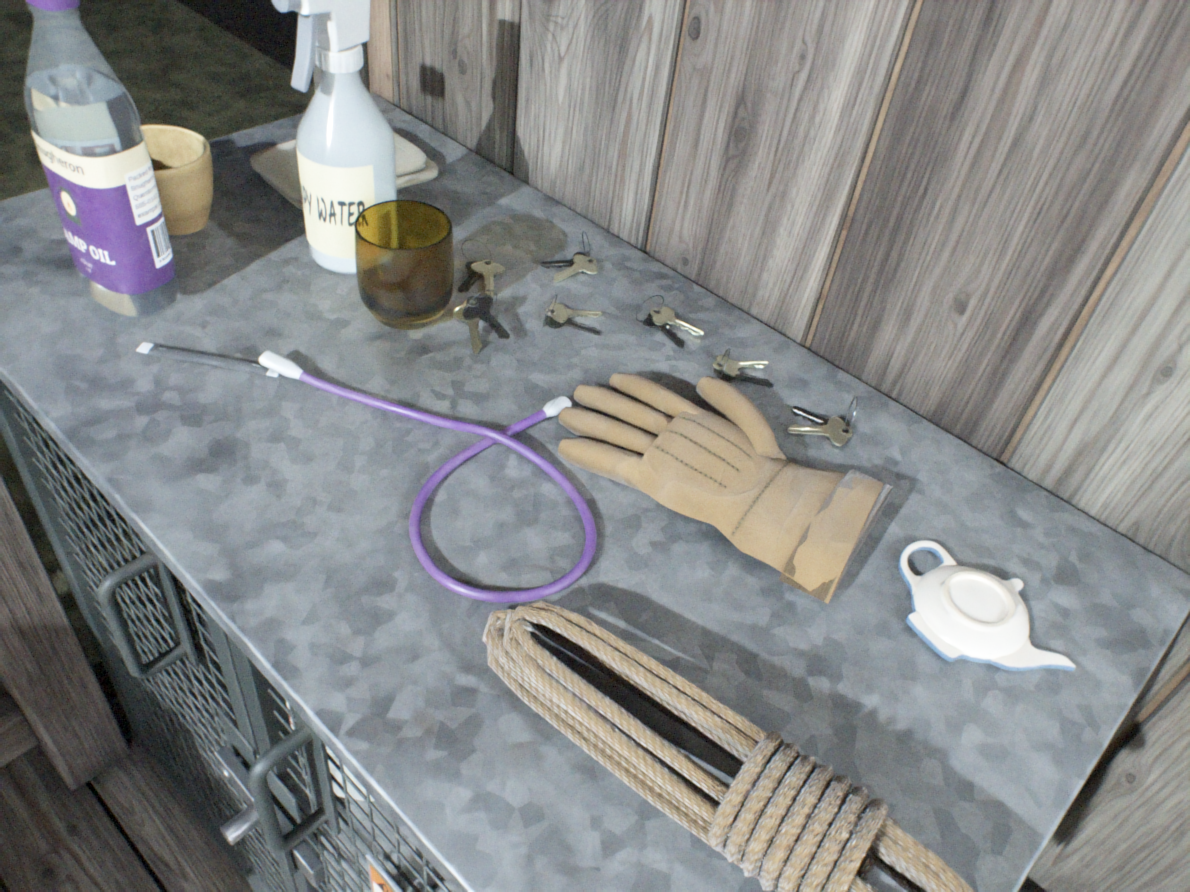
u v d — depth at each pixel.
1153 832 0.819
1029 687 0.602
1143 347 0.641
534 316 0.830
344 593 0.601
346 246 0.822
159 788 1.373
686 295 0.877
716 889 0.492
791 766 0.501
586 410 0.722
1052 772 0.560
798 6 0.702
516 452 0.707
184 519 0.631
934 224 0.706
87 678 1.256
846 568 0.649
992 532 0.697
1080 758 0.569
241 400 0.718
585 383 0.772
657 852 0.503
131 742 1.418
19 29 3.149
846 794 0.480
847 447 0.748
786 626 0.617
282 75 3.099
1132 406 0.664
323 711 0.542
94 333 0.756
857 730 0.568
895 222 0.727
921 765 0.555
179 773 1.336
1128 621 0.649
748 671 0.590
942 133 0.670
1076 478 0.719
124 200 0.703
